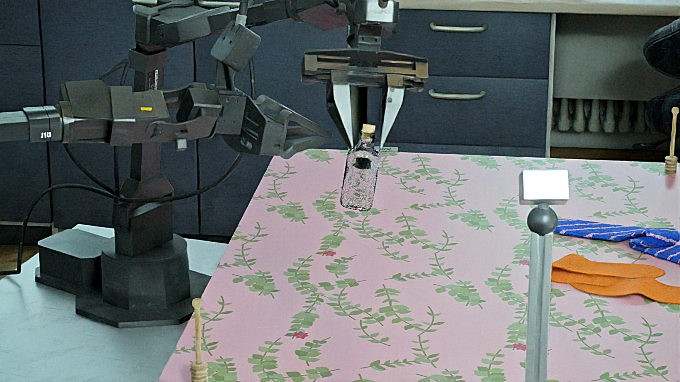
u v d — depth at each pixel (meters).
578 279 2.288
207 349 2.091
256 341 2.113
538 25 4.126
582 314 2.190
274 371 2.033
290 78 4.269
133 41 4.286
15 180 4.456
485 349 2.090
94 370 2.226
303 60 2.008
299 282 2.291
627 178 2.688
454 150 4.260
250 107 1.882
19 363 2.246
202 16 2.199
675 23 3.813
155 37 2.236
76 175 4.430
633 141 5.144
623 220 2.512
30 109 1.832
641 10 4.056
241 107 1.894
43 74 4.356
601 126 5.041
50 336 2.326
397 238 2.444
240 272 2.324
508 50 4.156
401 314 2.191
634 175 2.702
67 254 2.468
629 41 4.787
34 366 2.237
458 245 2.418
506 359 2.063
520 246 2.414
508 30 4.139
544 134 4.218
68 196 4.454
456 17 4.144
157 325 2.357
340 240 2.437
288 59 4.253
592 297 2.242
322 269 2.334
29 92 4.367
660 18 4.754
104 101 1.840
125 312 2.380
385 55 2.008
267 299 2.237
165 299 2.388
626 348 2.093
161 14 2.249
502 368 2.040
